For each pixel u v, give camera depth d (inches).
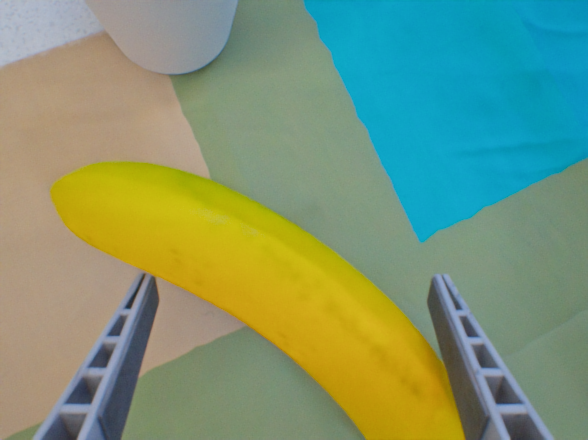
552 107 9.13
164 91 8.54
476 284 8.54
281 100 8.77
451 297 5.78
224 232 5.11
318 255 5.39
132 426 7.46
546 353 8.45
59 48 8.47
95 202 5.19
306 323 5.24
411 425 5.45
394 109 9.00
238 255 5.13
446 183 8.84
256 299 5.23
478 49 9.44
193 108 8.53
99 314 7.71
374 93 9.01
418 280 8.43
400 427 5.47
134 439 7.43
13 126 8.12
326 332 5.25
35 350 7.50
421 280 8.44
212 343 7.83
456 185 8.86
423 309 8.35
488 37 9.45
